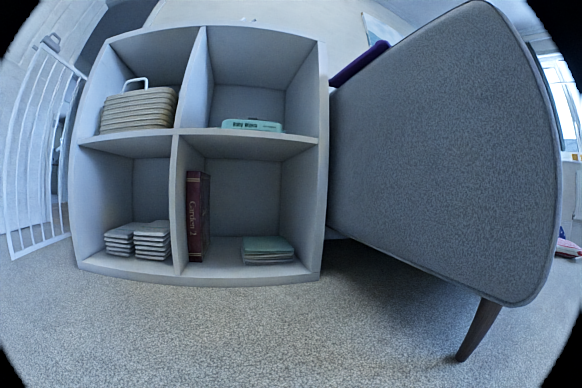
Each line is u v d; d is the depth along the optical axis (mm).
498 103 82
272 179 812
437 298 320
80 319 147
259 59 532
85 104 259
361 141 375
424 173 220
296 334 274
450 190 176
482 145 121
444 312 259
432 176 205
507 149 87
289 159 703
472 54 88
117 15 666
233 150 577
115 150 431
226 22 338
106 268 327
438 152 192
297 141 438
